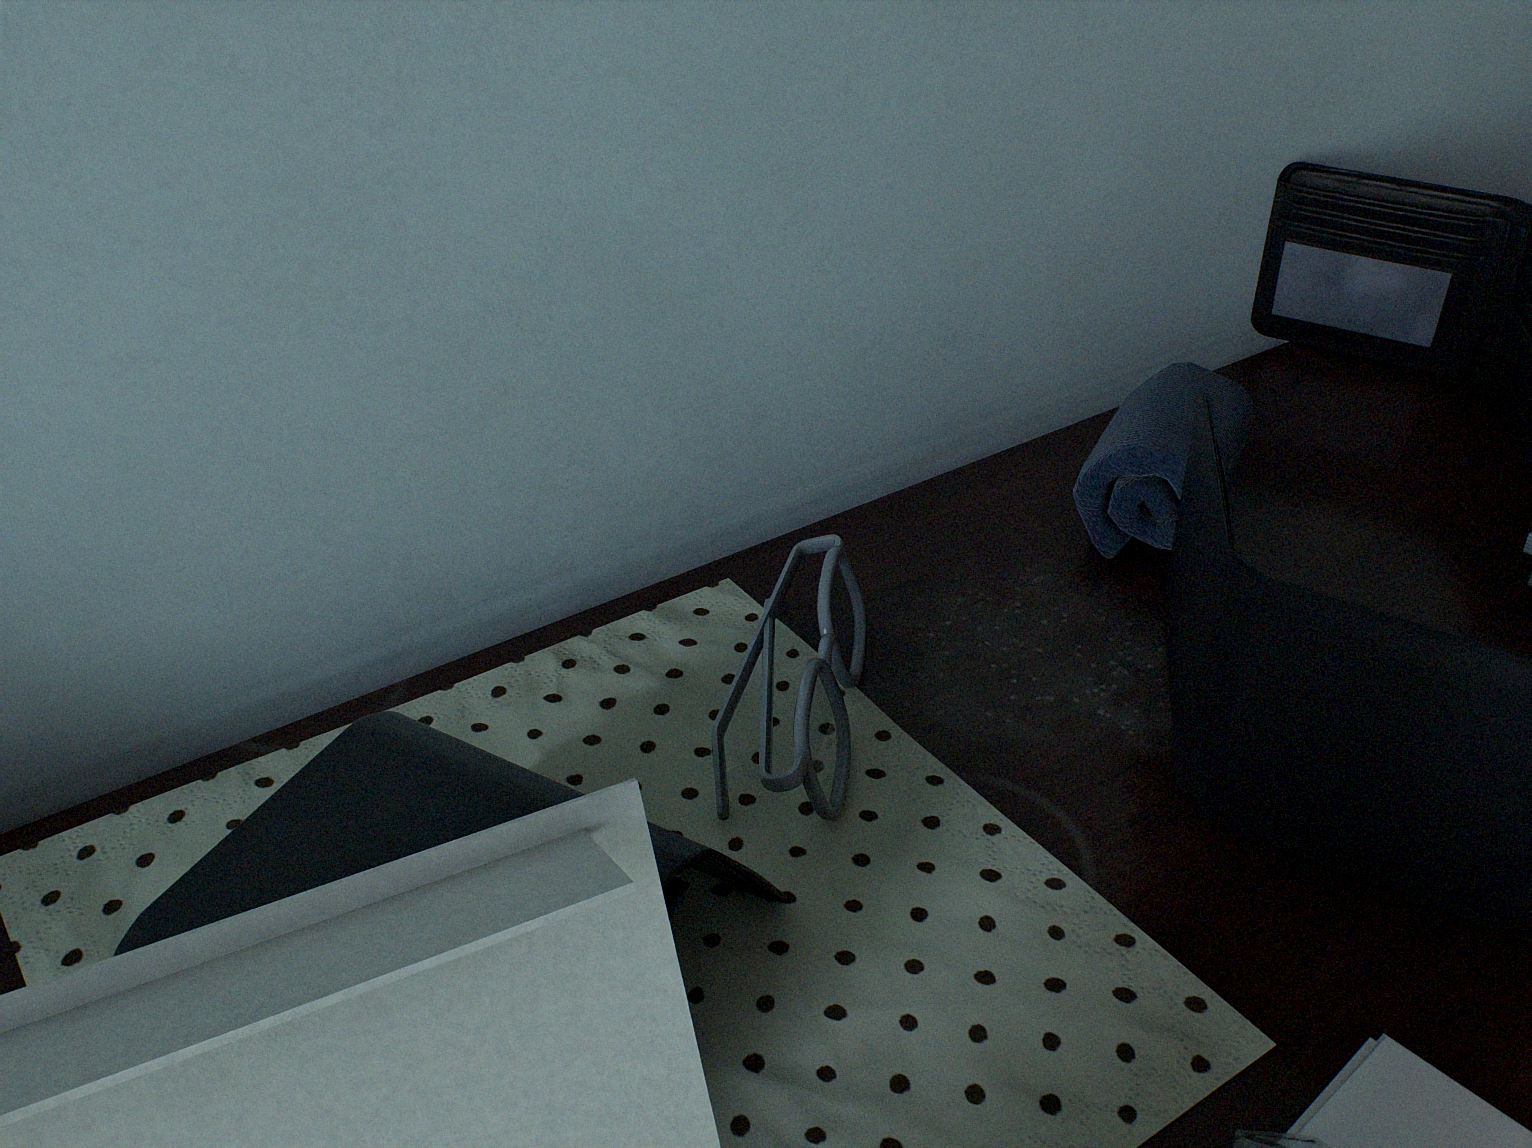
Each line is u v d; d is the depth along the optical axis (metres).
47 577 0.444
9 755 0.464
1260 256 0.732
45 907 0.424
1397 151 0.759
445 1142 0.154
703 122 0.503
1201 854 0.439
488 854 0.150
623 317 0.523
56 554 0.442
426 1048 0.151
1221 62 0.645
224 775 0.472
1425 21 0.719
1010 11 0.560
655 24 0.475
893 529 0.595
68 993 0.135
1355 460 0.639
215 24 0.396
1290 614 0.397
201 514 0.464
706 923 0.417
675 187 0.510
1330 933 0.412
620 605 0.552
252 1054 0.143
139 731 0.488
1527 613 0.541
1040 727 0.489
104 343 0.420
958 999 0.393
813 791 0.430
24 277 0.399
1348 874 0.431
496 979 0.153
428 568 0.526
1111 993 0.394
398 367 0.480
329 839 0.357
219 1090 0.142
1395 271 0.691
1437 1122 0.357
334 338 0.462
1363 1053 0.376
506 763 0.384
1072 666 0.517
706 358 0.555
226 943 0.140
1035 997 0.393
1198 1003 0.391
